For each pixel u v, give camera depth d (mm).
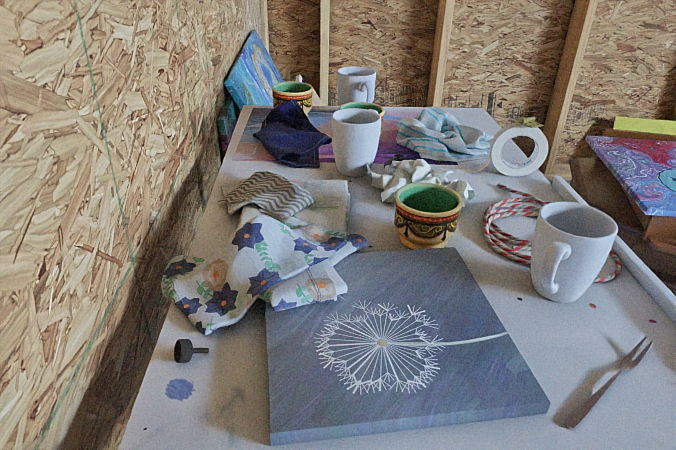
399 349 509
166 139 771
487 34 2417
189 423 449
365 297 578
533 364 521
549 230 565
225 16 1295
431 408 449
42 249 416
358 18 2352
